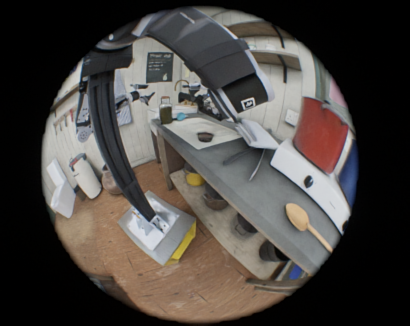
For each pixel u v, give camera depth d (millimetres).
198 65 66
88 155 851
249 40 245
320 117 94
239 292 263
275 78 346
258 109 578
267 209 157
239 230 538
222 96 106
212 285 372
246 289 274
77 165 549
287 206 143
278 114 468
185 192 933
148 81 928
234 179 225
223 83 84
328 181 105
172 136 408
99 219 663
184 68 998
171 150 1075
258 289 212
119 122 948
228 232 632
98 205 803
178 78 1133
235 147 354
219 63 63
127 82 759
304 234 87
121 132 1106
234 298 211
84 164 673
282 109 428
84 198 761
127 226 379
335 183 91
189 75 994
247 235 516
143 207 322
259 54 242
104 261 291
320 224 80
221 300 214
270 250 338
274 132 546
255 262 396
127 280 248
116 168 201
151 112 885
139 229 380
